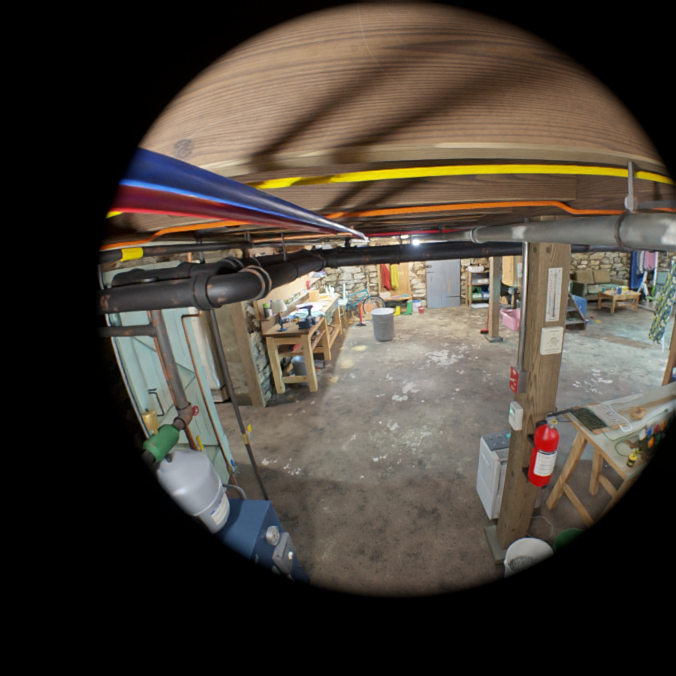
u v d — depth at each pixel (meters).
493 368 3.852
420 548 1.508
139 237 0.669
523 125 0.269
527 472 1.216
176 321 1.716
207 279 0.689
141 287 0.686
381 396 3.337
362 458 2.343
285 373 3.689
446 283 7.309
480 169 0.309
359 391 3.480
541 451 1.063
